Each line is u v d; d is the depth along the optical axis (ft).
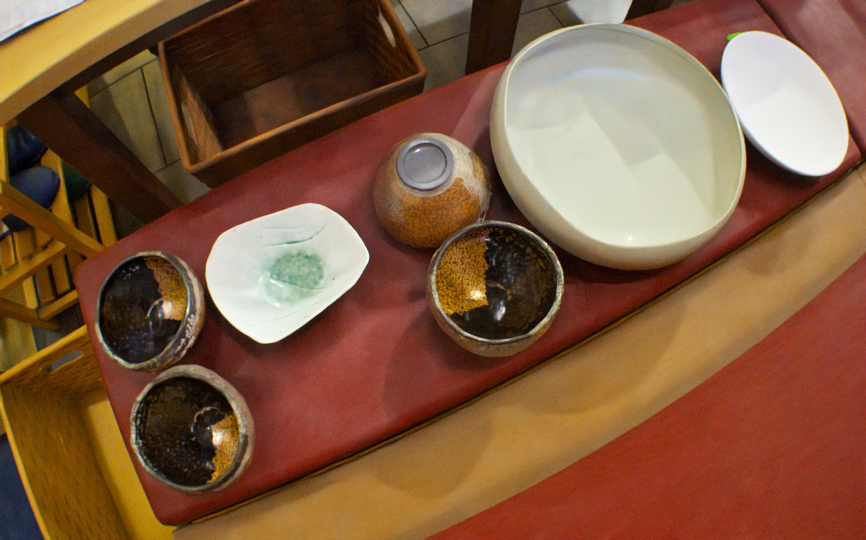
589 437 1.833
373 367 1.782
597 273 1.852
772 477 0.560
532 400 1.869
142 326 1.759
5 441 2.914
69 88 1.395
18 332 3.248
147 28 1.215
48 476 2.464
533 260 1.705
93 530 2.596
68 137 1.528
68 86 1.385
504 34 2.224
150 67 3.768
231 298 1.706
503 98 1.726
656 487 0.812
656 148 1.945
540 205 1.647
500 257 1.765
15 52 1.142
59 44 1.137
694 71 1.847
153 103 3.682
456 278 1.768
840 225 2.021
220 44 3.149
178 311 1.792
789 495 0.483
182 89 3.040
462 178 1.694
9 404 2.422
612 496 0.902
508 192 1.774
